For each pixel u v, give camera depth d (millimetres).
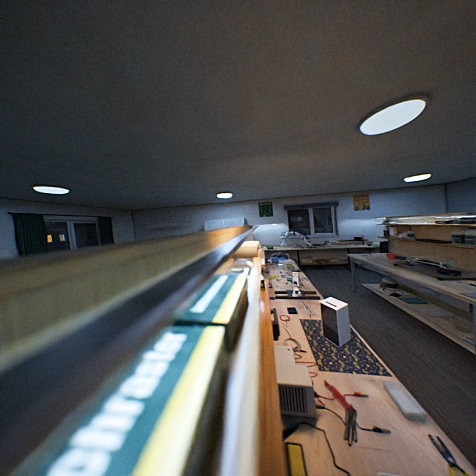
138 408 109
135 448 89
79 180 2041
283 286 1715
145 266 257
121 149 1335
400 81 825
